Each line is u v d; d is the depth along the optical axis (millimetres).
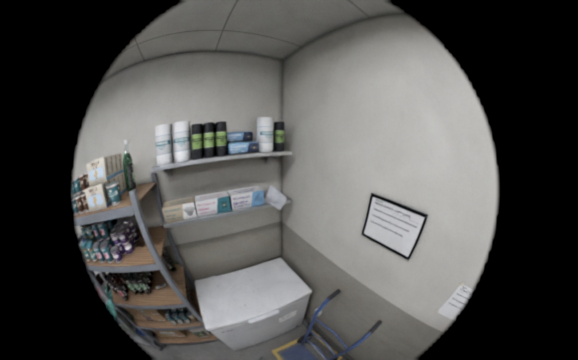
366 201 673
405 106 401
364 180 668
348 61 546
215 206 872
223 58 774
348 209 779
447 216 314
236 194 930
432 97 279
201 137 733
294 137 1093
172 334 690
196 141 712
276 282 1140
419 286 389
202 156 771
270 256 1539
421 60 235
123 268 391
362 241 712
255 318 795
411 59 274
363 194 684
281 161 1305
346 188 774
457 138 238
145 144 687
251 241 1364
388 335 458
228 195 911
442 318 181
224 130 783
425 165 390
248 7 311
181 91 718
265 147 946
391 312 496
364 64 481
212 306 816
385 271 578
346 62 559
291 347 1001
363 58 469
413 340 273
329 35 555
